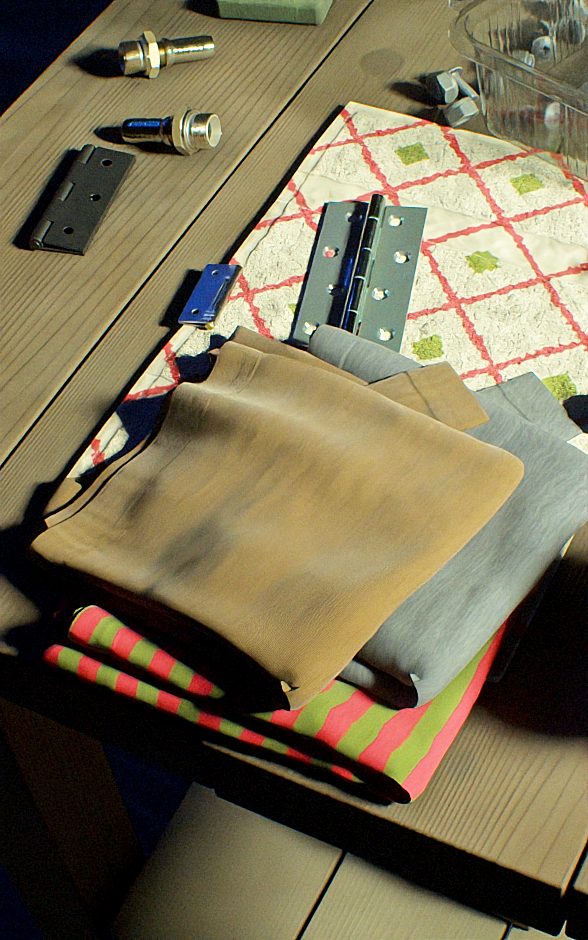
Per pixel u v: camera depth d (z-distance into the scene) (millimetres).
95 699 614
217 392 670
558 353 694
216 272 747
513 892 558
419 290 728
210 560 598
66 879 1025
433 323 713
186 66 869
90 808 1014
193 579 594
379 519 604
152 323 738
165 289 752
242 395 670
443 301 722
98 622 600
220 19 897
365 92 838
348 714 567
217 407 656
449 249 744
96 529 640
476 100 825
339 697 573
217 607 580
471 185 773
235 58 870
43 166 823
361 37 872
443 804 563
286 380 670
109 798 1037
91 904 1064
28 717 896
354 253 746
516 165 780
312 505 615
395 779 554
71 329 740
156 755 626
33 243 774
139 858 1119
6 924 1404
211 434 652
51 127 845
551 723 580
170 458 654
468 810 561
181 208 789
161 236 777
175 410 670
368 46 865
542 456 637
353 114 819
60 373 722
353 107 822
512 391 679
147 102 851
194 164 811
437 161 787
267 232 764
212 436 651
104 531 638
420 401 654
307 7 872
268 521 610
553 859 545
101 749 1002
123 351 727
